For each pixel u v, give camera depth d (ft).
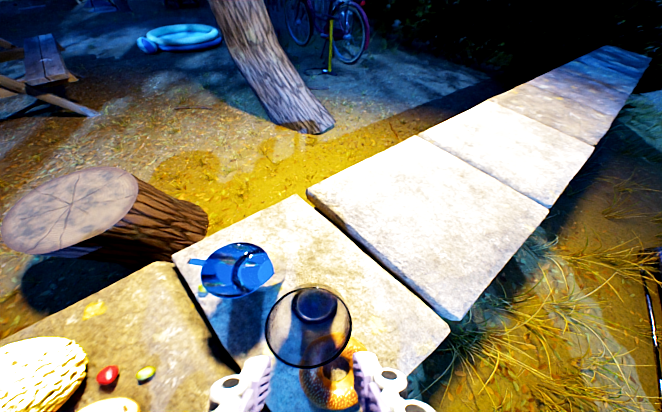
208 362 0.833
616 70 3.811
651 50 5.052
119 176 2.418
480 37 7.876
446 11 7.598
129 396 0.739
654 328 2.851
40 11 12.617
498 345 2.719
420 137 1.952
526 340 2.767
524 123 2.152
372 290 1.046
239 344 0.874
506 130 2.038
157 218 2.539
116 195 2.252
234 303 0.972
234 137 5.038
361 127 5.598
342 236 1.226
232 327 0.912
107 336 0.853
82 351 0.812
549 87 2.856
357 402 0.718
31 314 2.582
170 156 4.546
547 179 1.634
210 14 12.580
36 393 0.581
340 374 0.832
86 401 0.716
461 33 8.068
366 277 1.084
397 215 1.333
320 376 0.762
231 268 1.000
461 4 7.367
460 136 1.914
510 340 2.700
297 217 1.282
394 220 1.308
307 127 5.100
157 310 0.931
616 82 3.325
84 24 10.650
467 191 1.496
